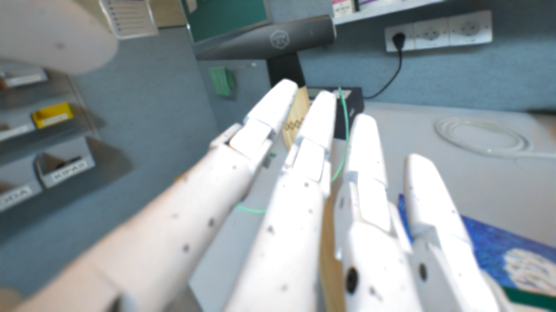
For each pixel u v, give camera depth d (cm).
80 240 101.0
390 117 56.1
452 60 52.0
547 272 19.9
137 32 126.8
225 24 113.7
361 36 65.8
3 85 85.3
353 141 6.5
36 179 77.5
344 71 73.9
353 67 71.0
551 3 39.2
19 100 88.3
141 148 124.6
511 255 21.8
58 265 94.7
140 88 126.4
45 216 92.6
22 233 87.2
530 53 42.9
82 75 105.6
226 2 106.8
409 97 61.7
